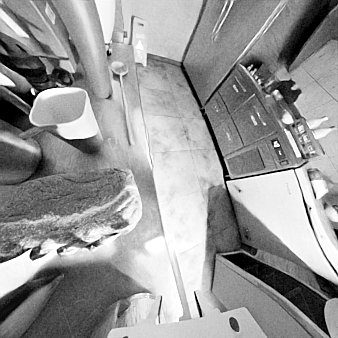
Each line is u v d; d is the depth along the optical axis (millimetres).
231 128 1133
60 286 105
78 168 161
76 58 173
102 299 117
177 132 1351
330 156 727
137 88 260
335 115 679
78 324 101
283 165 714
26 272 99
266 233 879
